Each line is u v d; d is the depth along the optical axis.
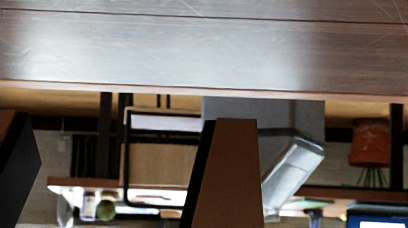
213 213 0.132
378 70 0.400
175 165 3.840
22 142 0.152
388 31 0.343
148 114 3.928
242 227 0.130
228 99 3.447
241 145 0.142
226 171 0.138
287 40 0.360
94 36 0.367
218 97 3.467
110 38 0.369
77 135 6.569
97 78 0.439
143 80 0.439
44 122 6.694
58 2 0.326
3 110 0.154
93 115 6.604
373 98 0.454
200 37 0.361
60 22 0.350
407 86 0.427
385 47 0.364
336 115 6.205
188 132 6.660
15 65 0.421
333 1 0.311
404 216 4.371
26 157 0.154
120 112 5.036
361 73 0.407
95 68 0.420
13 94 6.011
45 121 6.695
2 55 0.404
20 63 0.417
